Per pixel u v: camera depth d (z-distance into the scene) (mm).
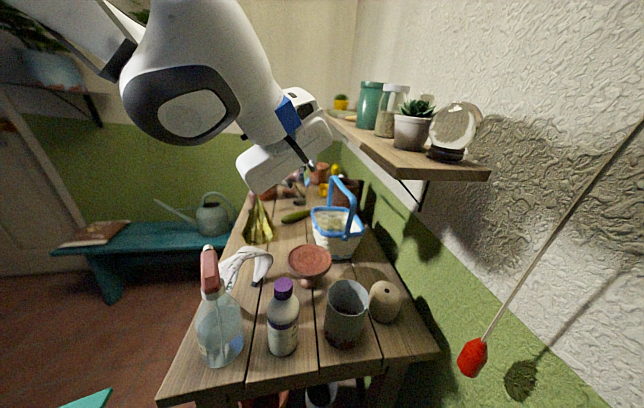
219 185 1447
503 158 351
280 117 325
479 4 409
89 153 1249
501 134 355
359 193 923
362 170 1035
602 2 262
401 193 665
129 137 1241
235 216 1421
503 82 356
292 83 1253
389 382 567
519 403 338
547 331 298
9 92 1104
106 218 1423
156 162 1320
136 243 1270
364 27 1031
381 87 605
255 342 449
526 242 318
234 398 476
